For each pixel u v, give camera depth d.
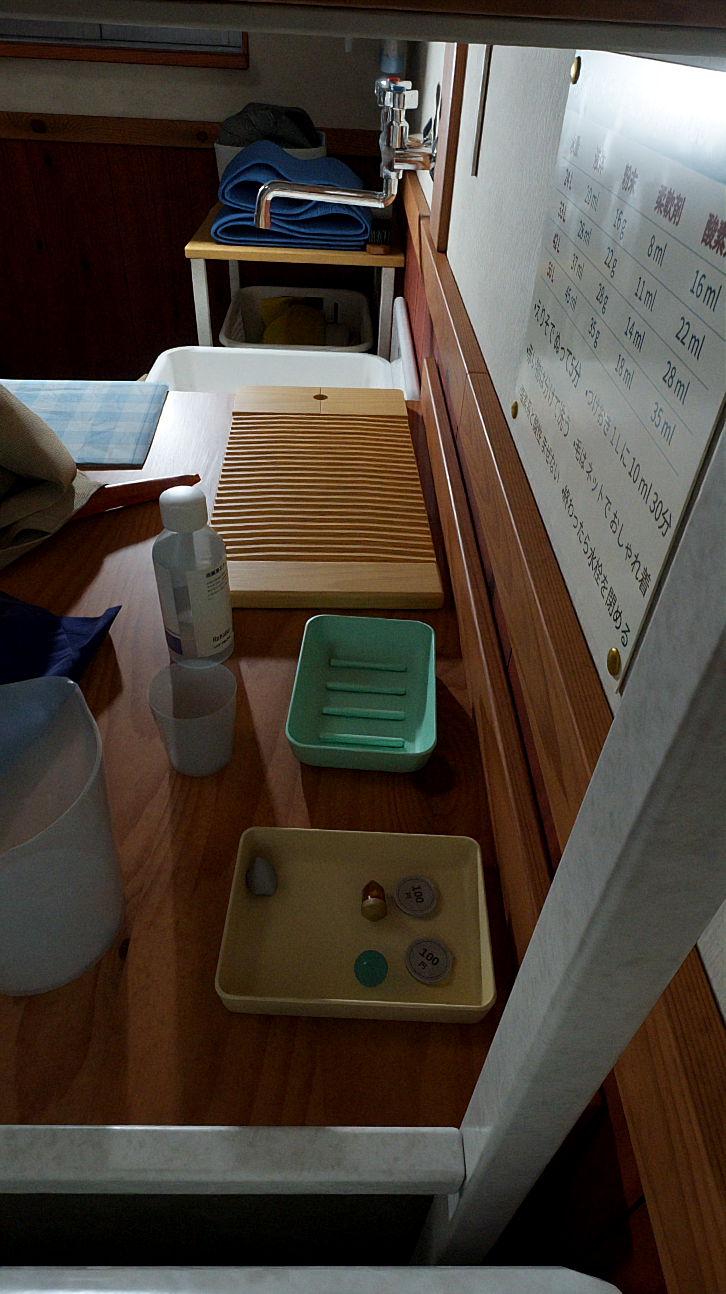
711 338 0.223
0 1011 0.336
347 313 1.832
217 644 0.503
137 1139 0.249
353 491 0.678
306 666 0.502
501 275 0.542
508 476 0.448
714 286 0.222
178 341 1.990
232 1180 0.243
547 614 0.346
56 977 0.348
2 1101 0.309
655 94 0.269
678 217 0.247
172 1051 0.326
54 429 0.773
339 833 0.390
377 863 0.399
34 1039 0.328
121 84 1.638
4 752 0.430
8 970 0.350
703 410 0.226
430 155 0.916
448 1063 0.327
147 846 0.404
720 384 0.216
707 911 0.130
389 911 0.379
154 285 1.899
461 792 0.441
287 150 1.399
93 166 1.731
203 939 0.366
